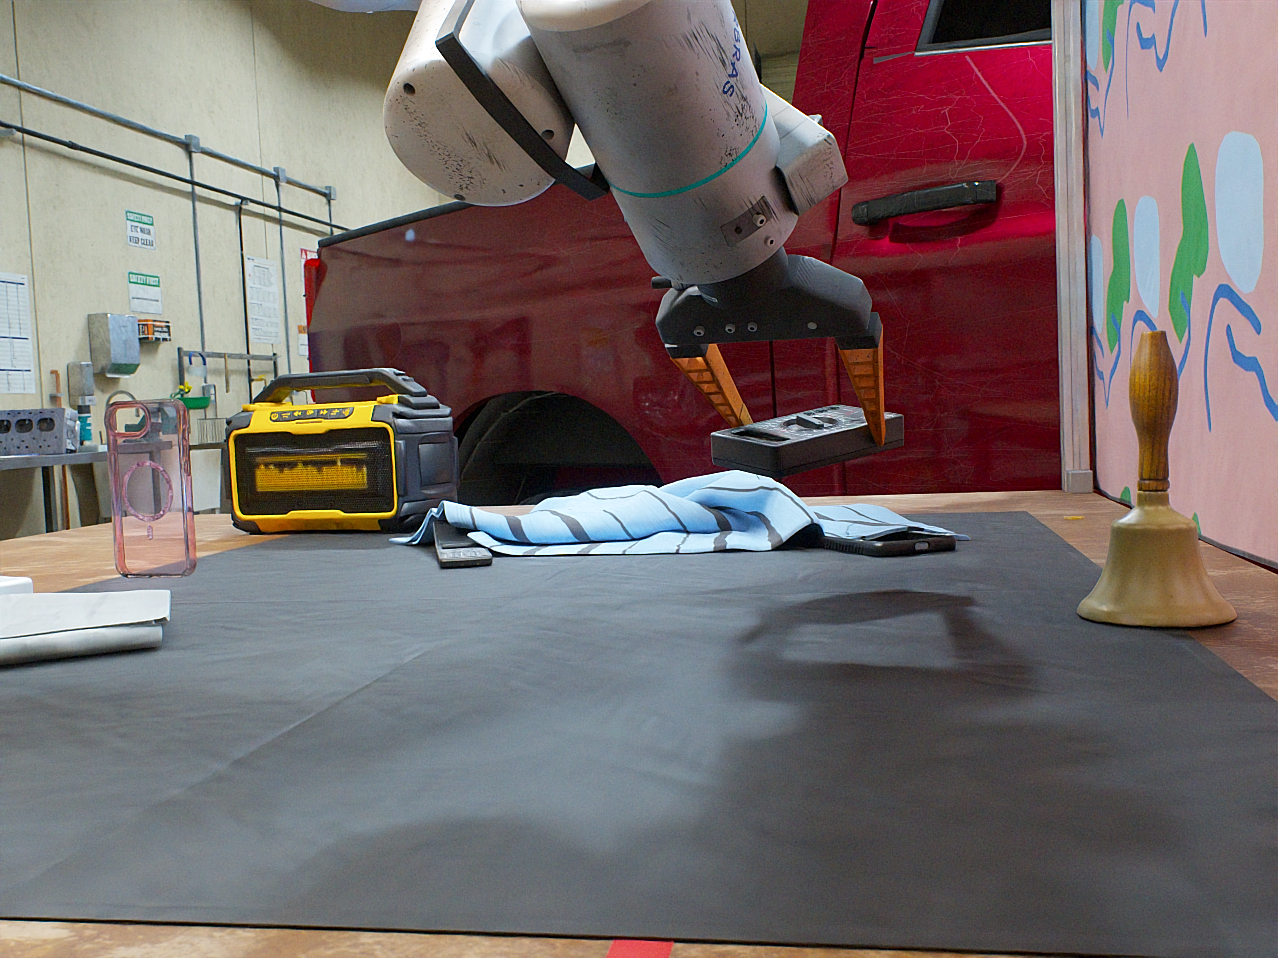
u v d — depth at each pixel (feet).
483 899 1.128
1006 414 6.214
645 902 1.105
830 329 2.579
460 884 1.166
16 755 1.700
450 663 2.187
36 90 22.361
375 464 4.573
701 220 2.264
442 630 2.520
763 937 1.023
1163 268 3.838
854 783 1.416
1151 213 4.020
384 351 10.717
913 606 2.564
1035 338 6.052
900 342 6.648
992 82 6.338
